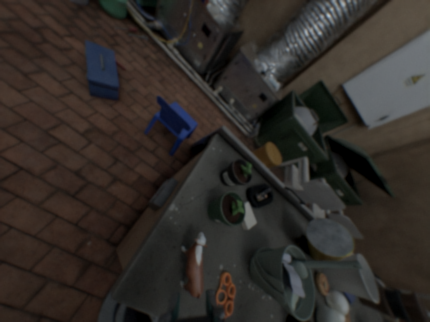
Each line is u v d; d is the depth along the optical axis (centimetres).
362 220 250.9
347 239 50.7
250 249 50.5
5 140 77.2
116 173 103.0
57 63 106.7
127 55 149.2
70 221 80.6
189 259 31.8
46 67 101.4
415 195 222.1
